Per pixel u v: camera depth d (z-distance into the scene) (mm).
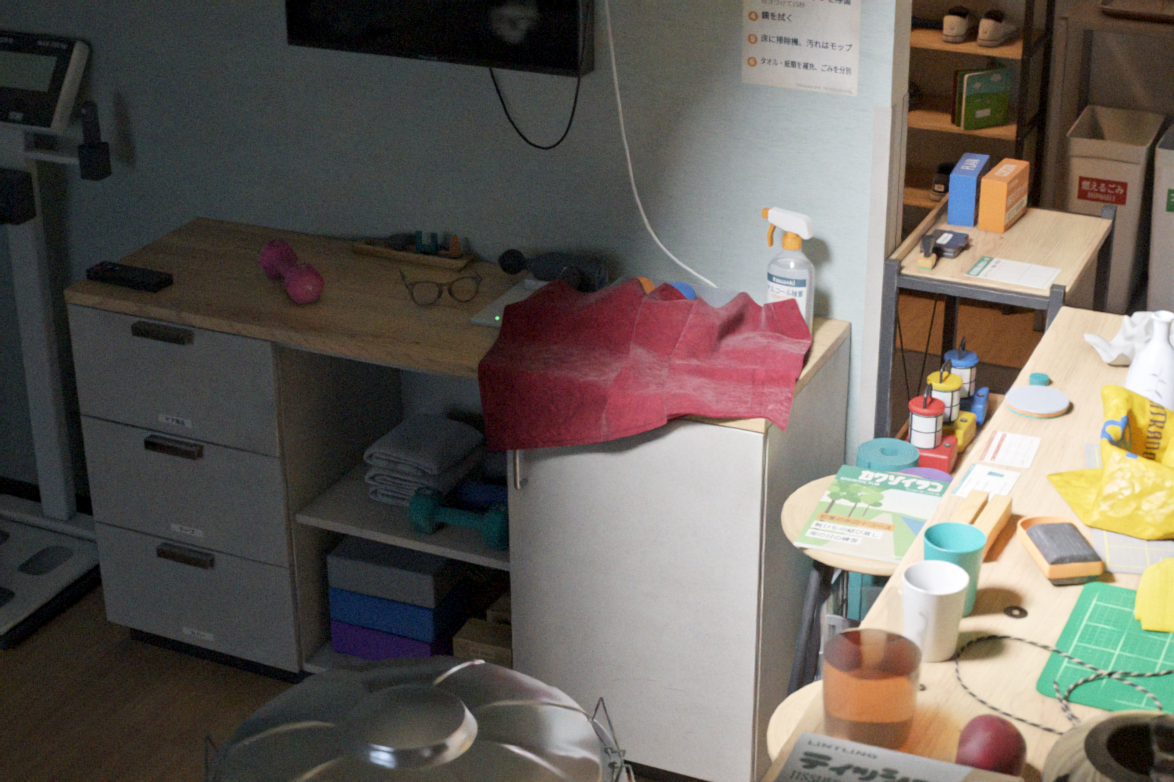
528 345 3403
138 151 4048
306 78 3802
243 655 3846
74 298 3667
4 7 4054
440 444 3709
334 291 3651
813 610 3084
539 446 3306
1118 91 5553
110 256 4192
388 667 2610
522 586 3482
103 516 3863
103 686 3890
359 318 3531
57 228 4226
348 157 3832
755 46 3385
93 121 3903
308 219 3931
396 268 3757
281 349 3541
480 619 3735
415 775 2368
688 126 3499
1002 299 3371
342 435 3798
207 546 3772
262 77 3845
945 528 2310
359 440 3862
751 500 3211
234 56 3854
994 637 2249
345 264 3778
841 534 3029
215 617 3838
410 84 3708
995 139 5767
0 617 4011
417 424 3779
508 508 3428
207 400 3627
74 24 3992
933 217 3664
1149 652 2211
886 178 3375
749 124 3448
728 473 3210
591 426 3270
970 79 5392
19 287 4154
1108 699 2126
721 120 3467
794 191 3461
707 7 3395
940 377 3671
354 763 2391
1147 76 5500
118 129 4049
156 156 4033
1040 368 2945
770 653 3401
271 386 3548
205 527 3755
